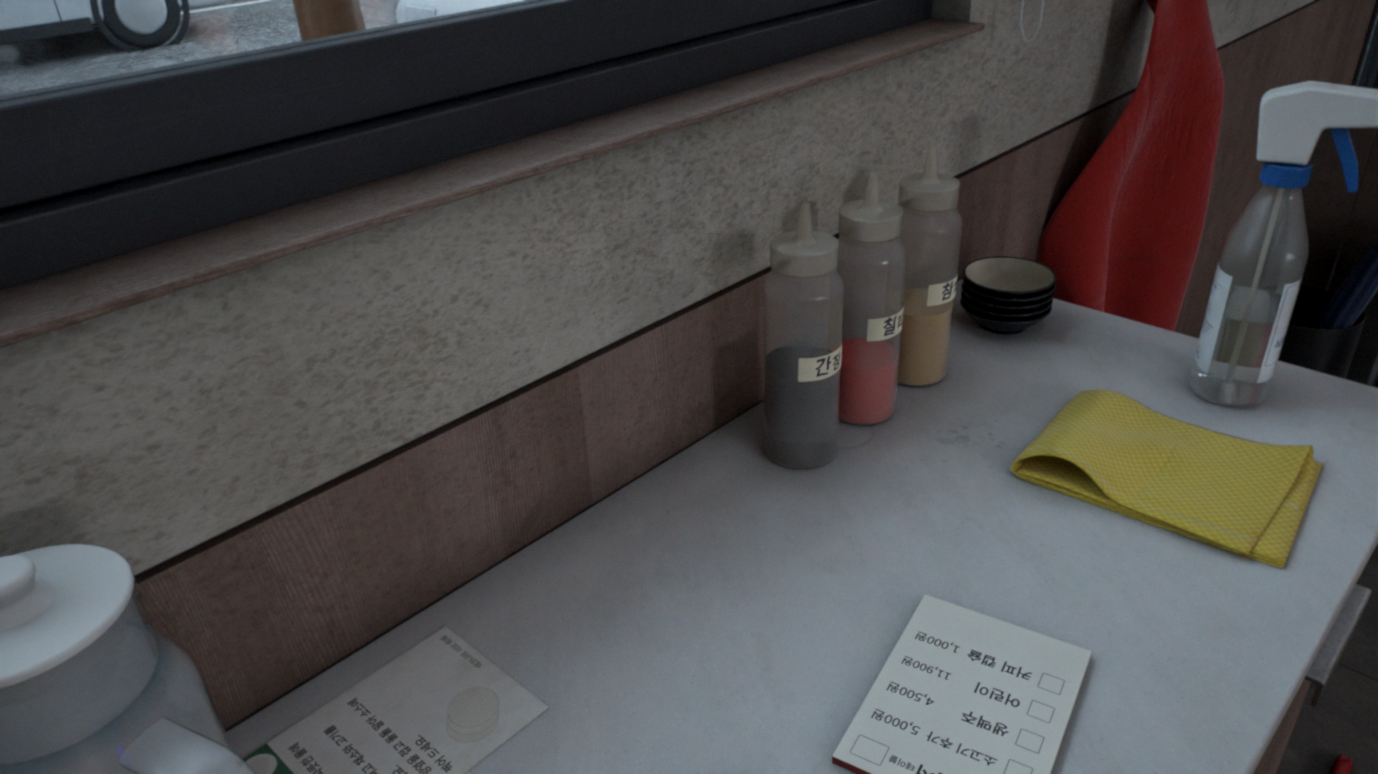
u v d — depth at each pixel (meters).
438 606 0.665
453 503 0.655
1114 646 0.608
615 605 0.659
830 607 0.648
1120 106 1.268
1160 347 0.936
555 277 0.657
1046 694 0.570
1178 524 0.695
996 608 0.641
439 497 0.645
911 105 0.907
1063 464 0.767
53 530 0.475
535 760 0.552
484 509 0.678
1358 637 1.782
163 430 0.498
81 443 0.471
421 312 0.588
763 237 0.808
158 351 0.483
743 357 0.842
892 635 0.624
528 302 0.646
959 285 1.076
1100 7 1.131
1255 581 0.653
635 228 0.697
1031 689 0.574
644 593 0.668
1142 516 0.711
